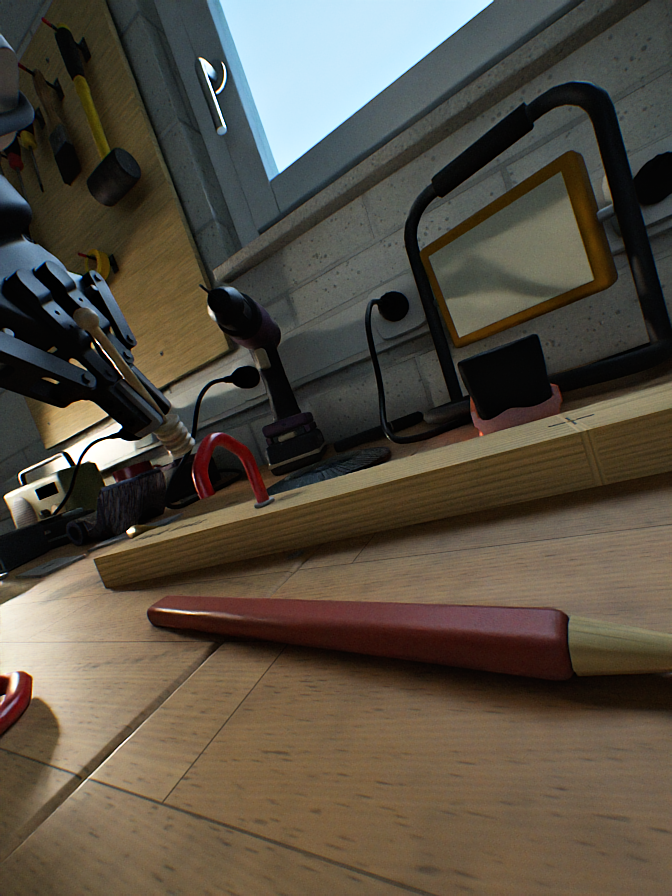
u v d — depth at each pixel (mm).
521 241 360
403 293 572
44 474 1205
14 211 191
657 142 416
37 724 107
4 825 74
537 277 365
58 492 906
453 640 70
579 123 488
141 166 764
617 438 125
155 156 744
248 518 185
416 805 52
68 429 1100
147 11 749
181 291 795
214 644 117
